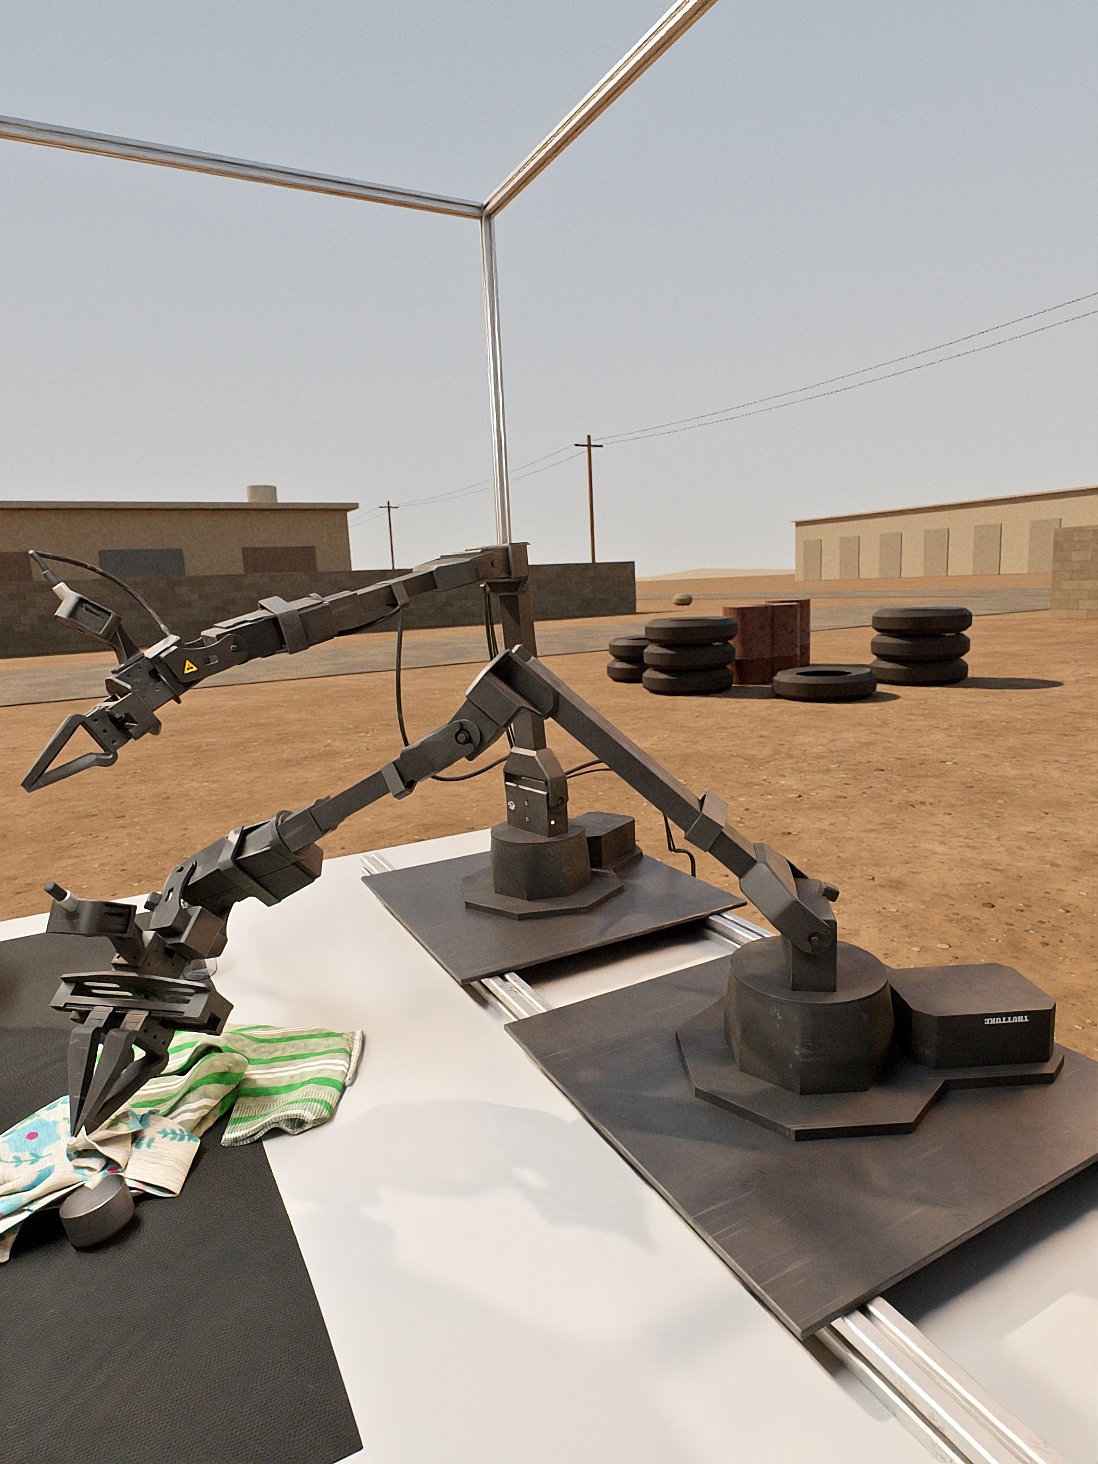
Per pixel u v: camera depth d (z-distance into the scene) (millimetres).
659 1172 577
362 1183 632
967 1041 662
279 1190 629
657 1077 686
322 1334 504
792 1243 511
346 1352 492
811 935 635
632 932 970
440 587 953
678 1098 658
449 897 1106
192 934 706
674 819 665
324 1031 829
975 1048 663
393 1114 714
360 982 957
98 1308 530
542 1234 575
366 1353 491
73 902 626
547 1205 601
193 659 793
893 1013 707
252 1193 626
